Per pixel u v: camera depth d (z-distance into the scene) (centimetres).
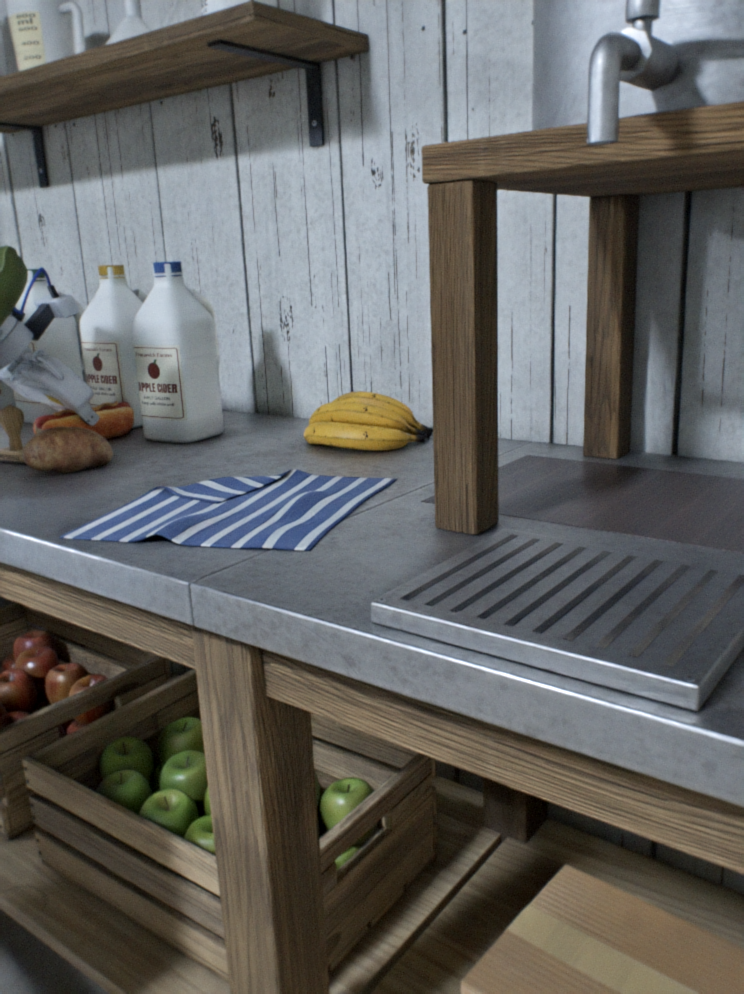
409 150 113.9
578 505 82.6
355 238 122.6
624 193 91.5
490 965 78.8
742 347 94.2
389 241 119.2
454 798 129.2
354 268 124.0
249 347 140.7
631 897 86.3
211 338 121.1
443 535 75.6
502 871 113.5
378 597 62.2
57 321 138.3
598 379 99.3
